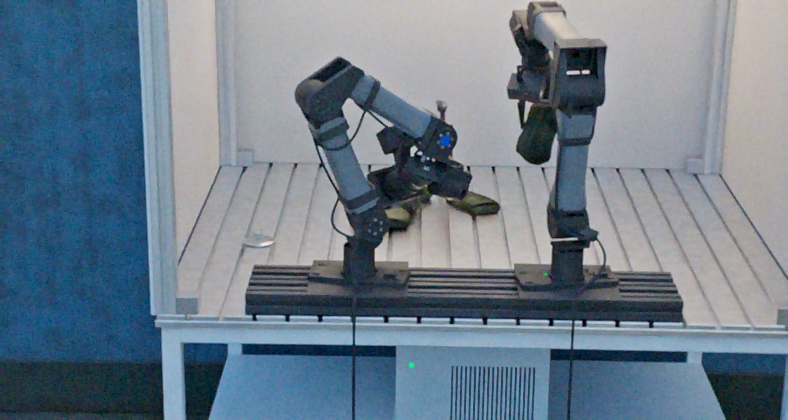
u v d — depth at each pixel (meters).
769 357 4.003
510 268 3.108
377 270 2.893
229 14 3.607
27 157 3.853
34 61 3.774
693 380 3.779
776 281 3.030
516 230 3.300
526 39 2.979
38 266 3.947
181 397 2.879
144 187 3.875
